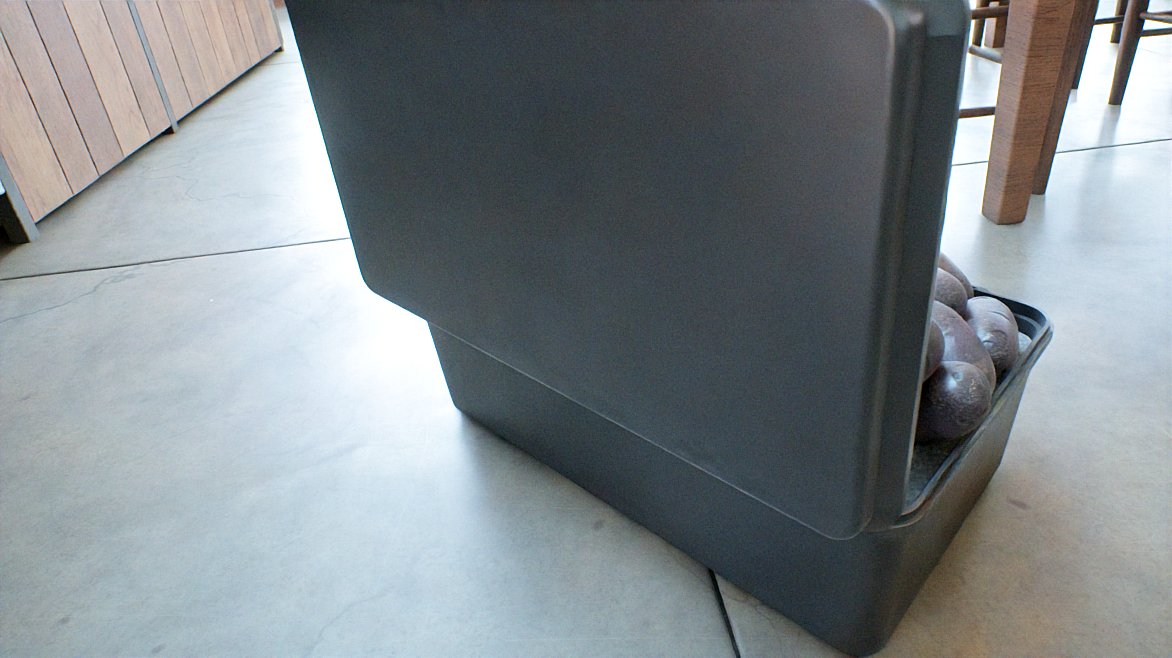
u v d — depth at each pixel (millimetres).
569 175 409
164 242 1208
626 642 524
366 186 581
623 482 593
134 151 1680
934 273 316
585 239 422
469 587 573
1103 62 1868
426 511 647
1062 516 600
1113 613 521
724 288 364
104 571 608
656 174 364
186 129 1823
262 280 1064
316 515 650
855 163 289
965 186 1215
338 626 549
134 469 718
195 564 609
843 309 321
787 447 379
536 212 443
